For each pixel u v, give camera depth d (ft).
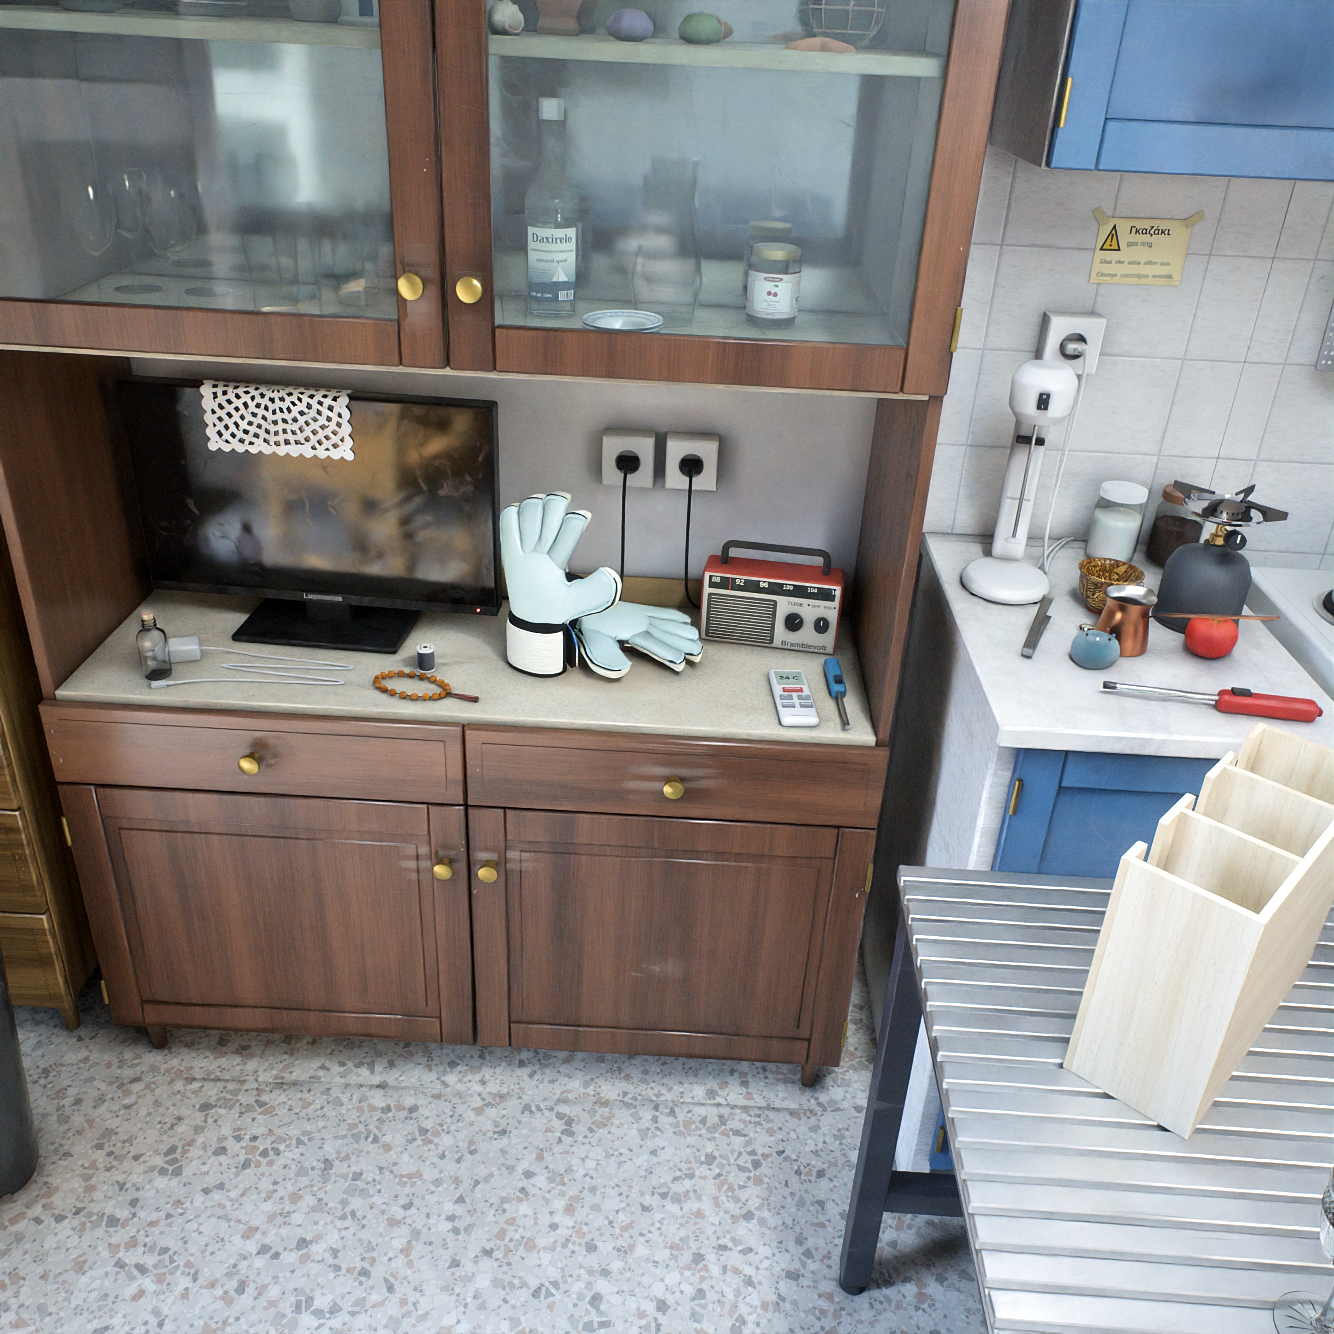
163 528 6.040
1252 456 6.173
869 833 5.726
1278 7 4.339
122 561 6.197
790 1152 6.375
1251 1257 3.226
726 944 6.098
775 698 5.762
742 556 6.572
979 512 6.370
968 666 5.242
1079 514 6.355
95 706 5.559
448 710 5.595
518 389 6.175
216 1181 6.071
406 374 6.160
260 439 5.755
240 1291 5.567
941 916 4.395
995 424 6.142
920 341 4.617
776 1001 6.270
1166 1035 3.483
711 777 5.601
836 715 5.713
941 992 4.049
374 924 6.120
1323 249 5.688
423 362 4.726
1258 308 5.825
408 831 5.822
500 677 5.892
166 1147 6.236
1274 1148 3.545
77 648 5.786
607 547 6.576
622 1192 6.114
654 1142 6.392
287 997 6.382
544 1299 5.594
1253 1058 3.853
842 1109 6.642
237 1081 6.631
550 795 5.683
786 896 5.938
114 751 5.654
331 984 6.326
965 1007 4.006
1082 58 4.415
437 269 4.555
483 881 5.950
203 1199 5.979
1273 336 5.885
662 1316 5.546
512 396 6.194
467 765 5.625
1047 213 5.654
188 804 5.792
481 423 5.631
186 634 6.141
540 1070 6.789
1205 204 5.612
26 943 6.376
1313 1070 3.821
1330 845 3.557
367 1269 5.687
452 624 6.373
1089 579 5.522
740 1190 6.156
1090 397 6.059
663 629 6.115
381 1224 5.897
